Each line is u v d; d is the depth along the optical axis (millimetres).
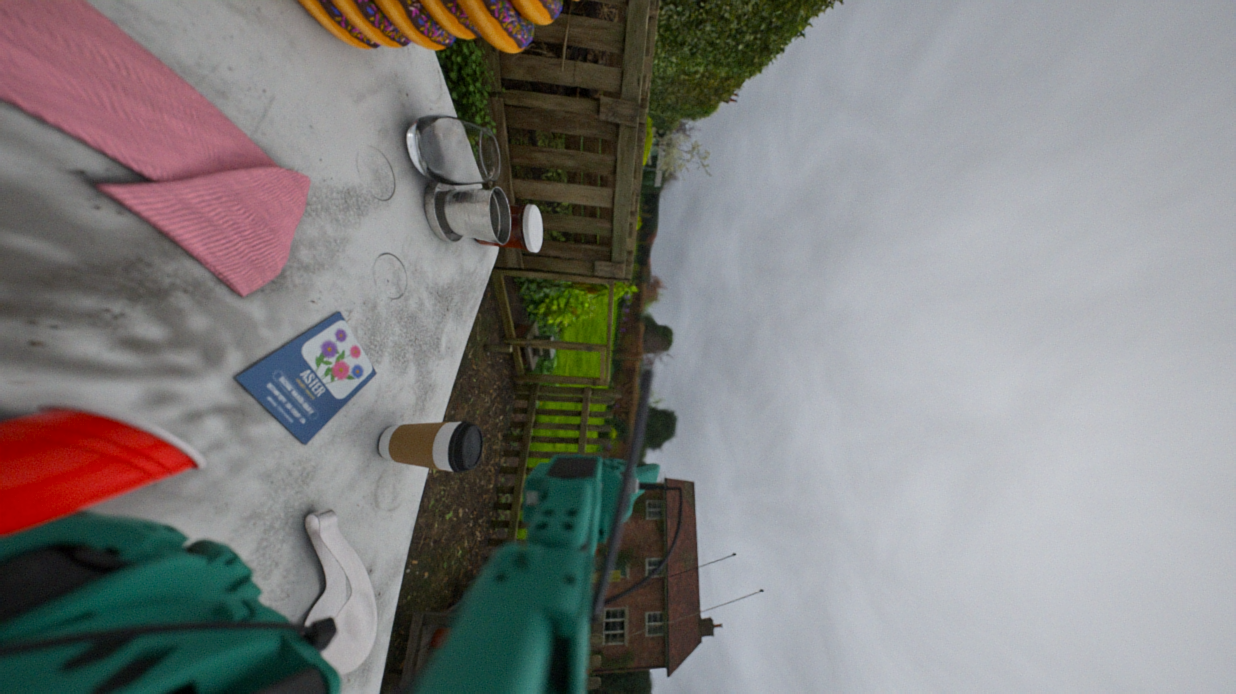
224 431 160
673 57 4346
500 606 67
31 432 96
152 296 129
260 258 168
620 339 22376
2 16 106
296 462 210
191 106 135
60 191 111
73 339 113
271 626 95
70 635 67
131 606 84
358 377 272
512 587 74
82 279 113
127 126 120
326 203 220
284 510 199
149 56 126
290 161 185
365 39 203
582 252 1938
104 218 117
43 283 108
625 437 18815
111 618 78
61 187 111
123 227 121
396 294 320
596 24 1193
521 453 2440
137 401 126
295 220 184
